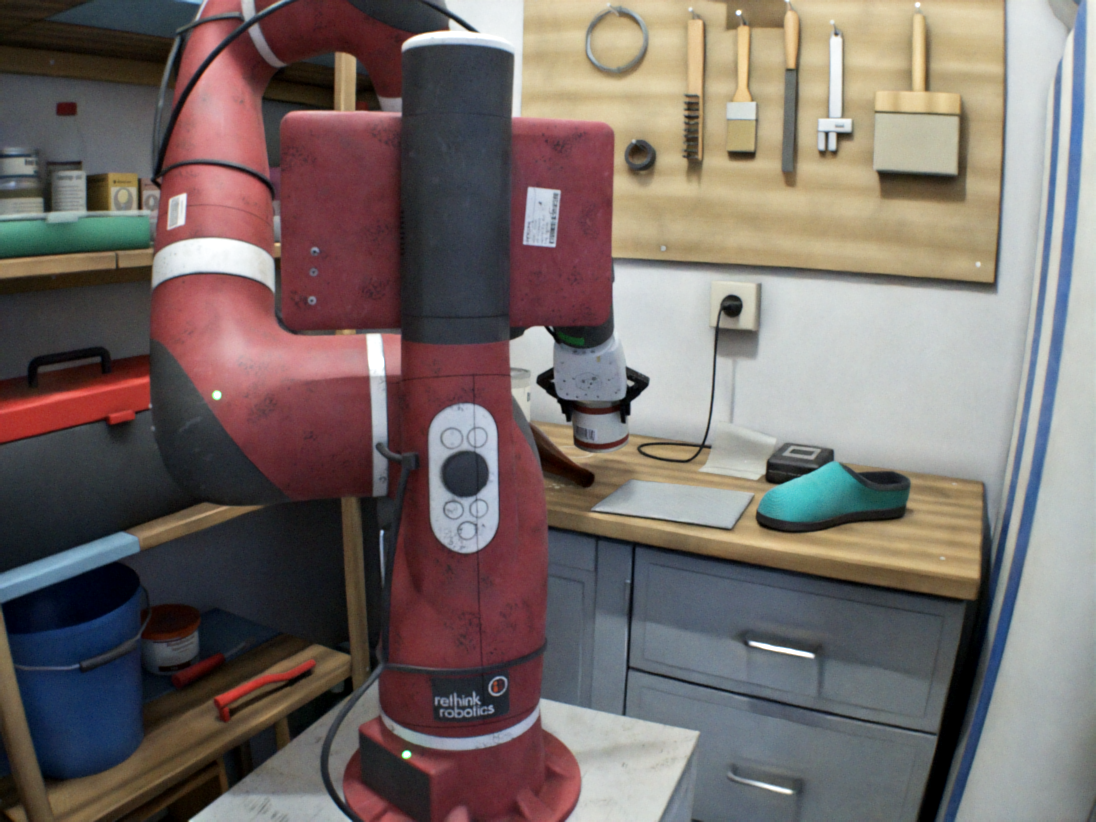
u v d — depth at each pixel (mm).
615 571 1235
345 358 664
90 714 1050
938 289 1350
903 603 1050
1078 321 668
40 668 975
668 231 1532
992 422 1348
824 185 1389
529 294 664
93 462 997
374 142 608
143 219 1004
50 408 932
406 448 635
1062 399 693
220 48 612
